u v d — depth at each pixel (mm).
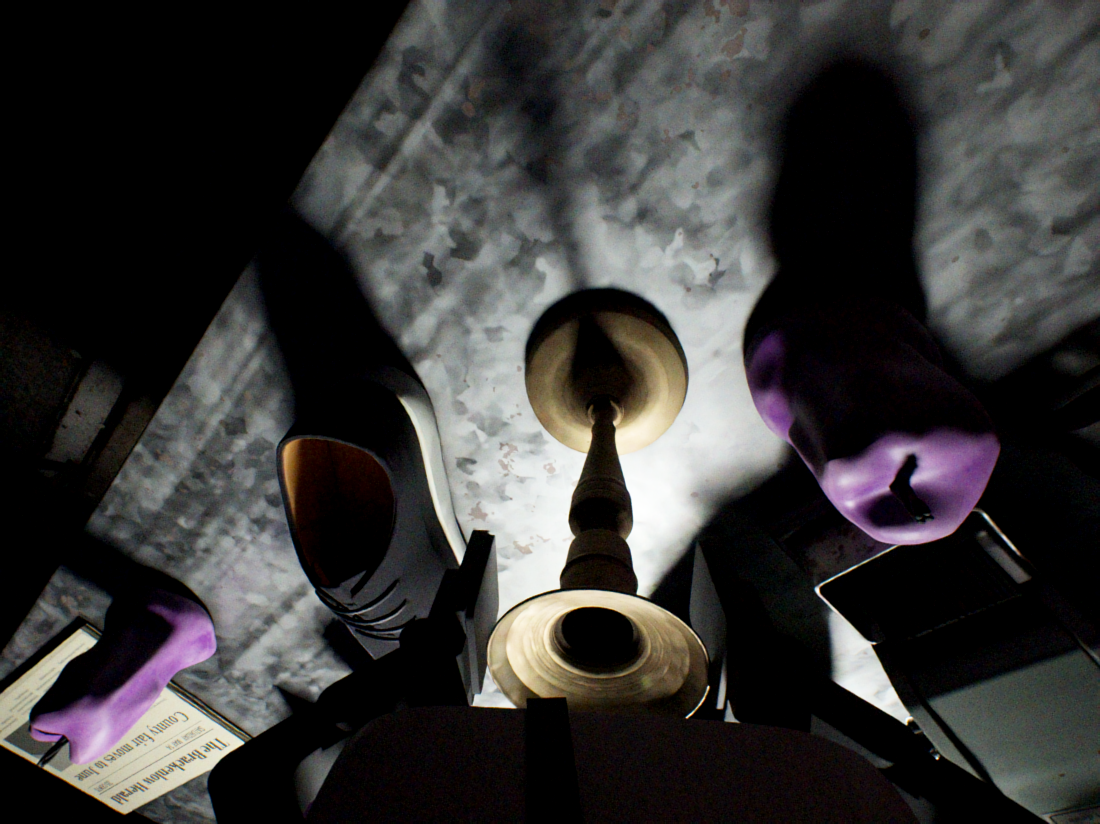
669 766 87
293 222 306
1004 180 251
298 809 97
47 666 549
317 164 289
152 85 1015
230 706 556
